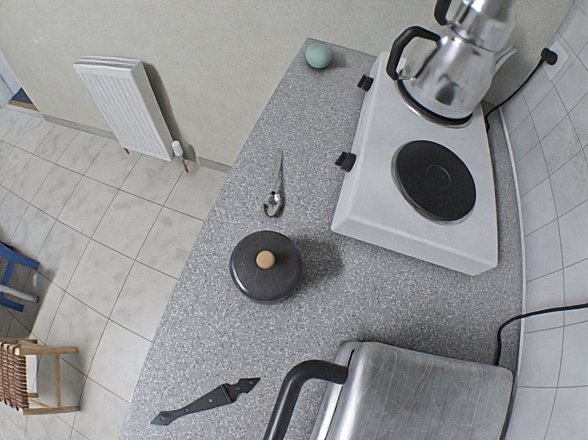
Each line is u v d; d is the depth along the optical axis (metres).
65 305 1.104
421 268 0.416
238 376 0.329
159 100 1.116
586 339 0.223
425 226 0.365
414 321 0.378
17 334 0.975
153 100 1.034
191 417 0.297
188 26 0.738
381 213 0.368
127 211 1.365
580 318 0.251
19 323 1.005
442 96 0.416
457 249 0.354
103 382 0.975
